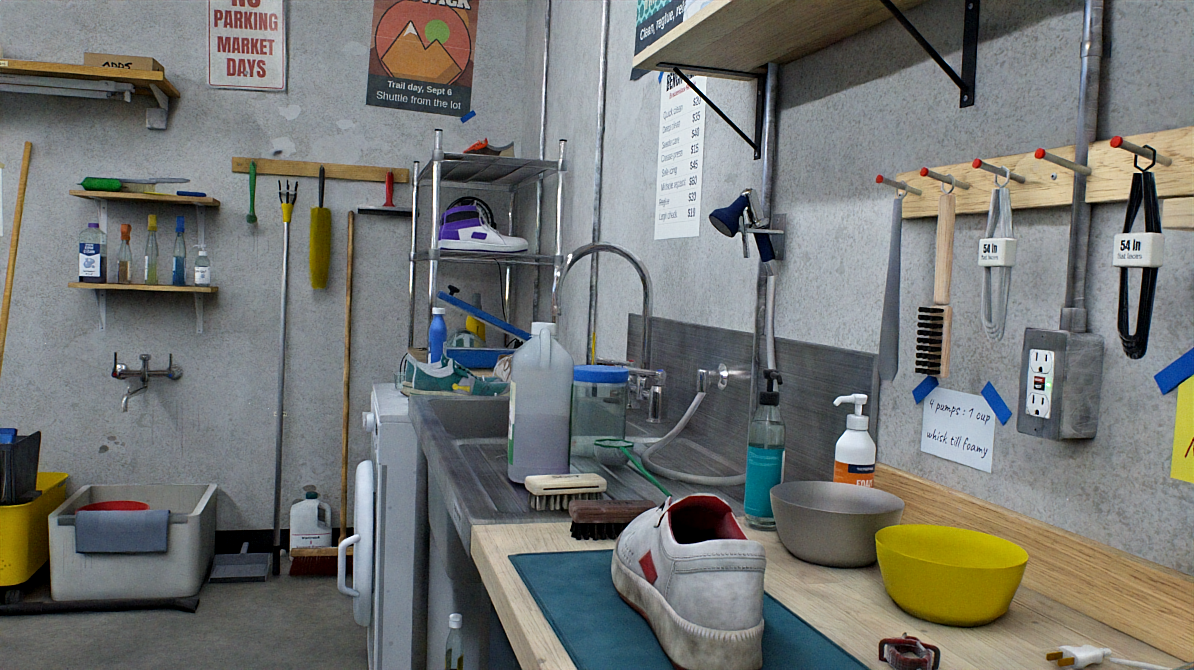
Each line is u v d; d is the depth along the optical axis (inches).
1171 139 30.21
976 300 40.81
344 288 144.58
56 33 130.57
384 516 85.33
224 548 142.34
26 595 120.17
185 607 117.95
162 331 137.66
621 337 93.27
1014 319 38.41
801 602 33.63
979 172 39.77
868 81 49.85
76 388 134.91
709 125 71.92
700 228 73.23
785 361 57.23
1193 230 21.09
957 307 42.09
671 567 27.61
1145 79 32.08
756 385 61.07
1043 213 36.90
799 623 31.20
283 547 144.81
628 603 32.03
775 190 60.53
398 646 86.60
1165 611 29.82
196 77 136.28
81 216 133.37
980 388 40.39
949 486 42.28
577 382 110.20
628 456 55.33
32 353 132.90
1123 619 31.48
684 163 76.88
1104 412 33.60
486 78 148.21
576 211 112.93
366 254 145.12
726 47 55.70
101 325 134.81
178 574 122.53
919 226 45.09
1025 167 37.01
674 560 27.40
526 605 32.14
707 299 71.44
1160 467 31.12
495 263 148.13
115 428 136.81
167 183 136.30
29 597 119.54
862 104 50.40
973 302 41.01
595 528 40.49
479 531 41.09
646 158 86.96
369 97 143.13
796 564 38.24
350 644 110.72
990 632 31.25
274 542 134.20
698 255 73.50
